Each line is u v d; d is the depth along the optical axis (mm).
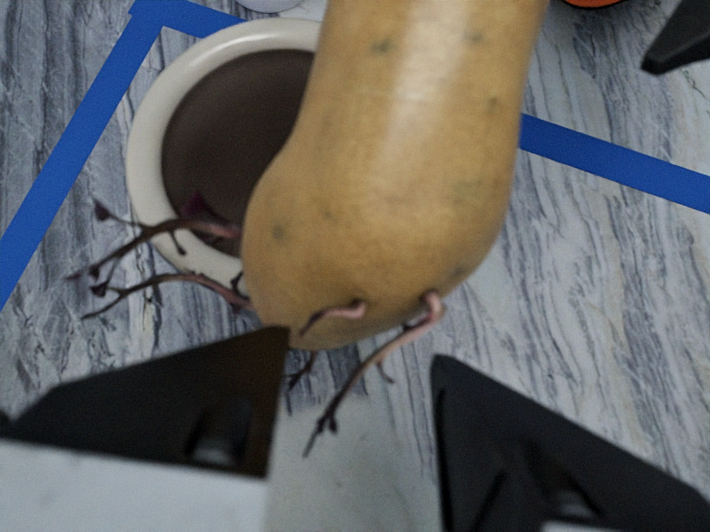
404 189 108
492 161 109
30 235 331
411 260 112
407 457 290
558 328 304
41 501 59
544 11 114
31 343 314
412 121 105
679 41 126
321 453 293
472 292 312
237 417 87
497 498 87
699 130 331
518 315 307
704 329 301
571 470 88
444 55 102
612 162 328
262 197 126
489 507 89
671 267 311
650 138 331
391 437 293
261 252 127
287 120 254
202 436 82
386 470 289
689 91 338
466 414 104
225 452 74
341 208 110
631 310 305
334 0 112
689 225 316
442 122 105
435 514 283
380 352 122
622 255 314
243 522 62
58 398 79
